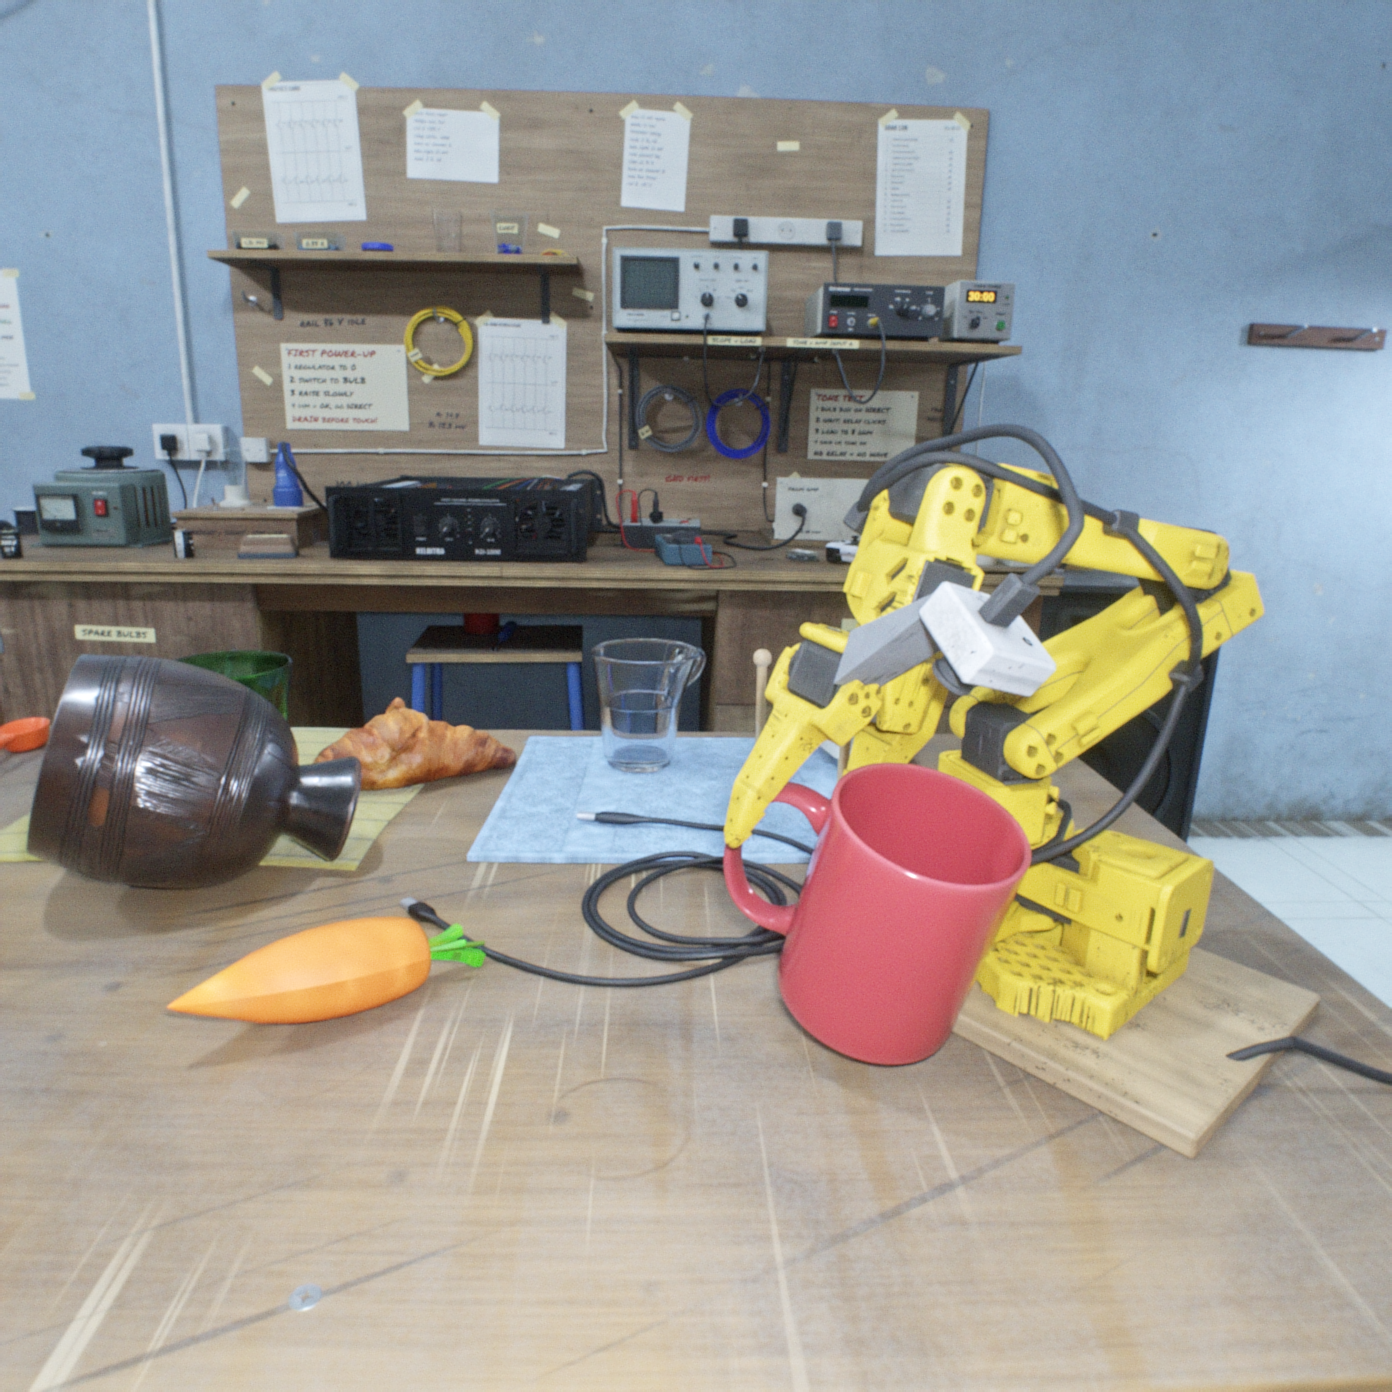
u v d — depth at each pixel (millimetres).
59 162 2300
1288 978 487
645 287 2040
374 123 2290
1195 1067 397
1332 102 2366
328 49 2259
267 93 2262
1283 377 2546
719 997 463
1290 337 2499
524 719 2726
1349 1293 303
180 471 2508
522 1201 337
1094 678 424
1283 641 2746
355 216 2343
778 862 607
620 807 680
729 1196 341
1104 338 2504
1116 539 403
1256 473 2613
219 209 2344
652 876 577
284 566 1831
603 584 1868
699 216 2374
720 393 2490
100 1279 298
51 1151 351
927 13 2285
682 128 2318
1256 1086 404
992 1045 421
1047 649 464
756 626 1934
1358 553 2684
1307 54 2334
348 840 623
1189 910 422
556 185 2342
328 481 2512
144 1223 321
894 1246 321
